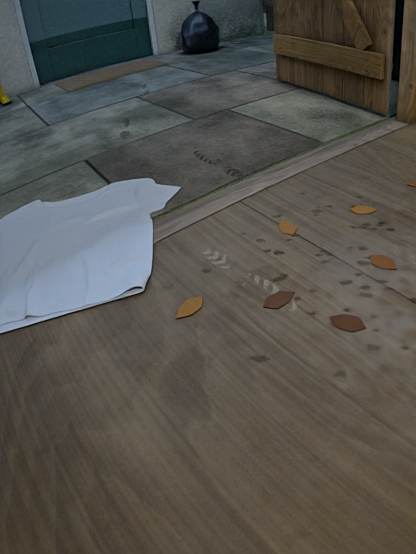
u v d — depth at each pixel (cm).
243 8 307.9
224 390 55.6
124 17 243.9
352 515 41.8
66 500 39.9
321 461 47.4
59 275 73.6
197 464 46.2
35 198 100.3
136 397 53.5
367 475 46.0
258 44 289.0
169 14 264.2
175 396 54.2
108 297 69.0
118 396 53.3
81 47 230.1
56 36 215.0
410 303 70.7
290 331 65.2
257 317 67.5
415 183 106.2
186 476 44.7
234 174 109.3
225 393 55.2
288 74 182.2
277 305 69.6
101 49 241.3
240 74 206.9
